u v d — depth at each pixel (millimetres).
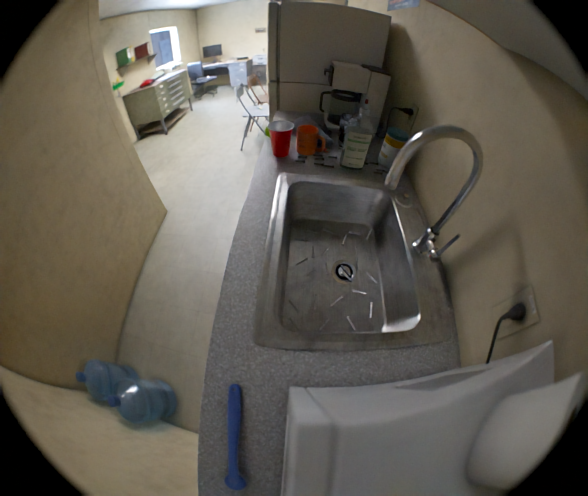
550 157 138
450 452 67
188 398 911
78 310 705
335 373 352
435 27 342
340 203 730
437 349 368
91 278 851
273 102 1014
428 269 491
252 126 2593
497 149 282
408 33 520
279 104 1025
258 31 3355
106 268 996
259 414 297
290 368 357
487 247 334
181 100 2800
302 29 662
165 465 330
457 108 394
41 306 421
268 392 326
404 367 352
